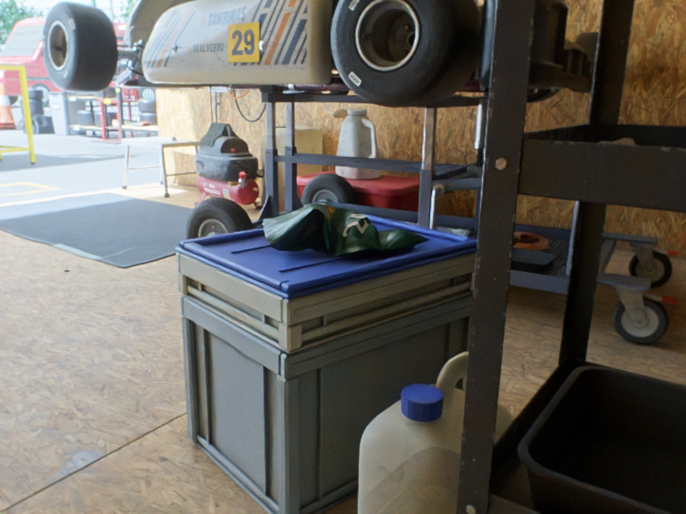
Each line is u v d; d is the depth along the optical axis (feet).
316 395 2.709
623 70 2.399
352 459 2.965
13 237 7.988
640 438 2.314
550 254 5.682
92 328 5.028
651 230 7.621
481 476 1.801
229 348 2.950
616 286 4.770
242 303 2.769
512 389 4.112
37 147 19.659
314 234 3.123
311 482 2.811
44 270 6.584
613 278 4.876
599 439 2.319
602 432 2.367
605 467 2.145
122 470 3.173
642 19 7.193
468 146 8.766
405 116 9.286
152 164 15.814
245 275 2.657
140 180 13.062
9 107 26.624
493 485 2.057
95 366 4.346
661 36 7.119
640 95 7.373
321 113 10.160
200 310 3.033
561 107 7.924
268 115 6.867
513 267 5.504
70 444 3.395
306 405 2.682
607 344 4.882
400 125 9.368
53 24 5.793
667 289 6.297
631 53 7.333
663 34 7.104
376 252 2.927
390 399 3.056
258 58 4.472
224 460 3.150
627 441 2.309
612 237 6.286
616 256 7.554
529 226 6.933
